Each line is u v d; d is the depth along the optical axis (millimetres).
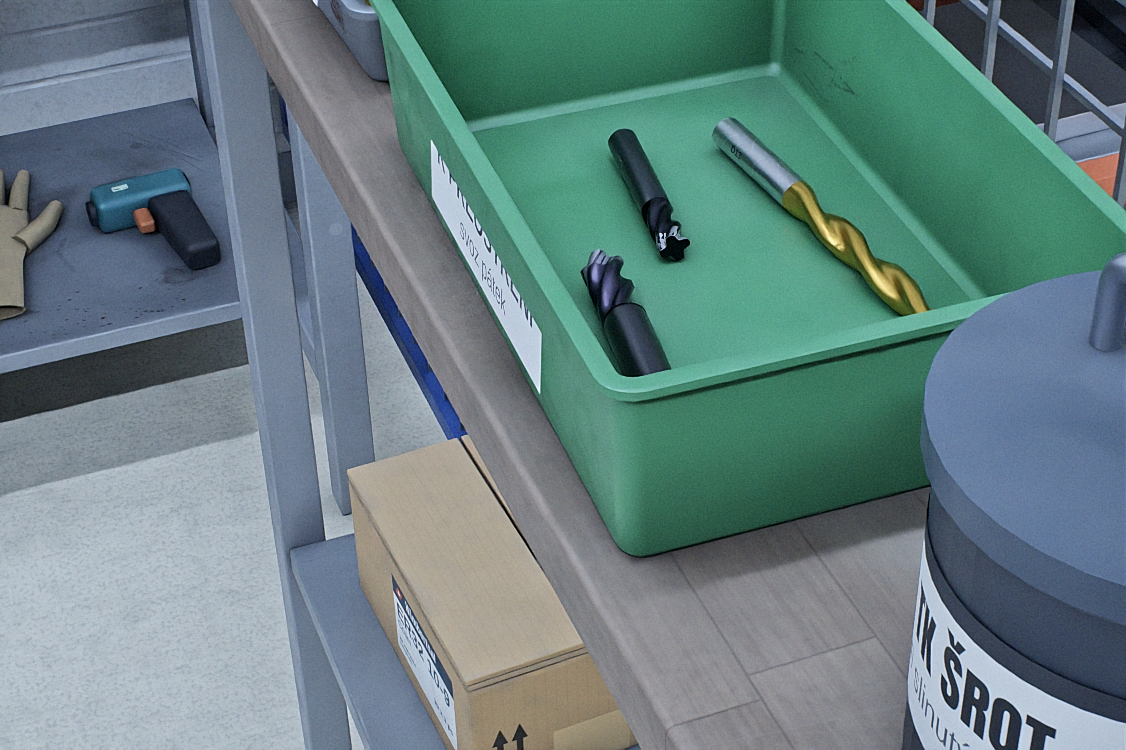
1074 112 2353
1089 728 476
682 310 735
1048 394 497
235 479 2100
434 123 743
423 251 774
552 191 800
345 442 1996
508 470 685
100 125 2283
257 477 2101
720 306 736
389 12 769
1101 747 478
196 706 1847
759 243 768
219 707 1846
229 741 1812
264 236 1212
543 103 847
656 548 631
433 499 1241
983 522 465
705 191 798
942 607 504
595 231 777
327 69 889
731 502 629
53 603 1959
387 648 1282
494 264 701
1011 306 526
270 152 1181
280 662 1889
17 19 2260
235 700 1852
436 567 1193
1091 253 661
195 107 2310
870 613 614
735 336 721
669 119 842
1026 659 478
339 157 834
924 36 745
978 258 734
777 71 870
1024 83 2409
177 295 2015
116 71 2339
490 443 700
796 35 851
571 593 644
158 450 2140
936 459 481
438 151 750
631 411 591
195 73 2301
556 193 799
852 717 580
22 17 2261
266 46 934
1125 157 769
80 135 2267
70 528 2045
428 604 1168
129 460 2128
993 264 724
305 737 1493
